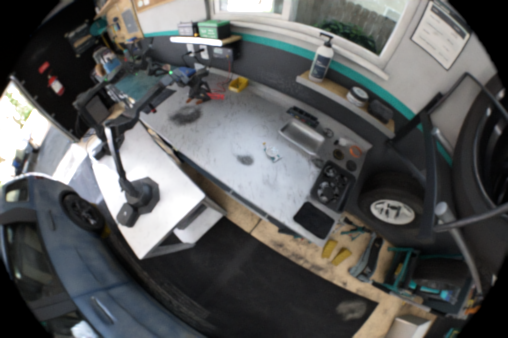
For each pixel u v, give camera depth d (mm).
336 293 1095
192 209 660
